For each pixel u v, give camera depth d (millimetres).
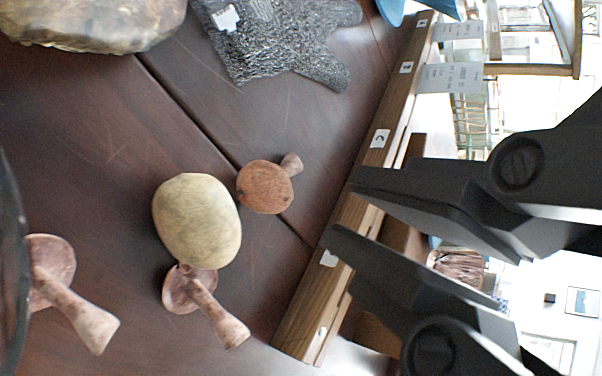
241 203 206
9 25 54
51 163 111
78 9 72
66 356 117
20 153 98
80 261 125
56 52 103
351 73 304
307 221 268
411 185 55
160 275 161
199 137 174
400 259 51
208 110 176
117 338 141
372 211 288
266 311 237
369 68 336
